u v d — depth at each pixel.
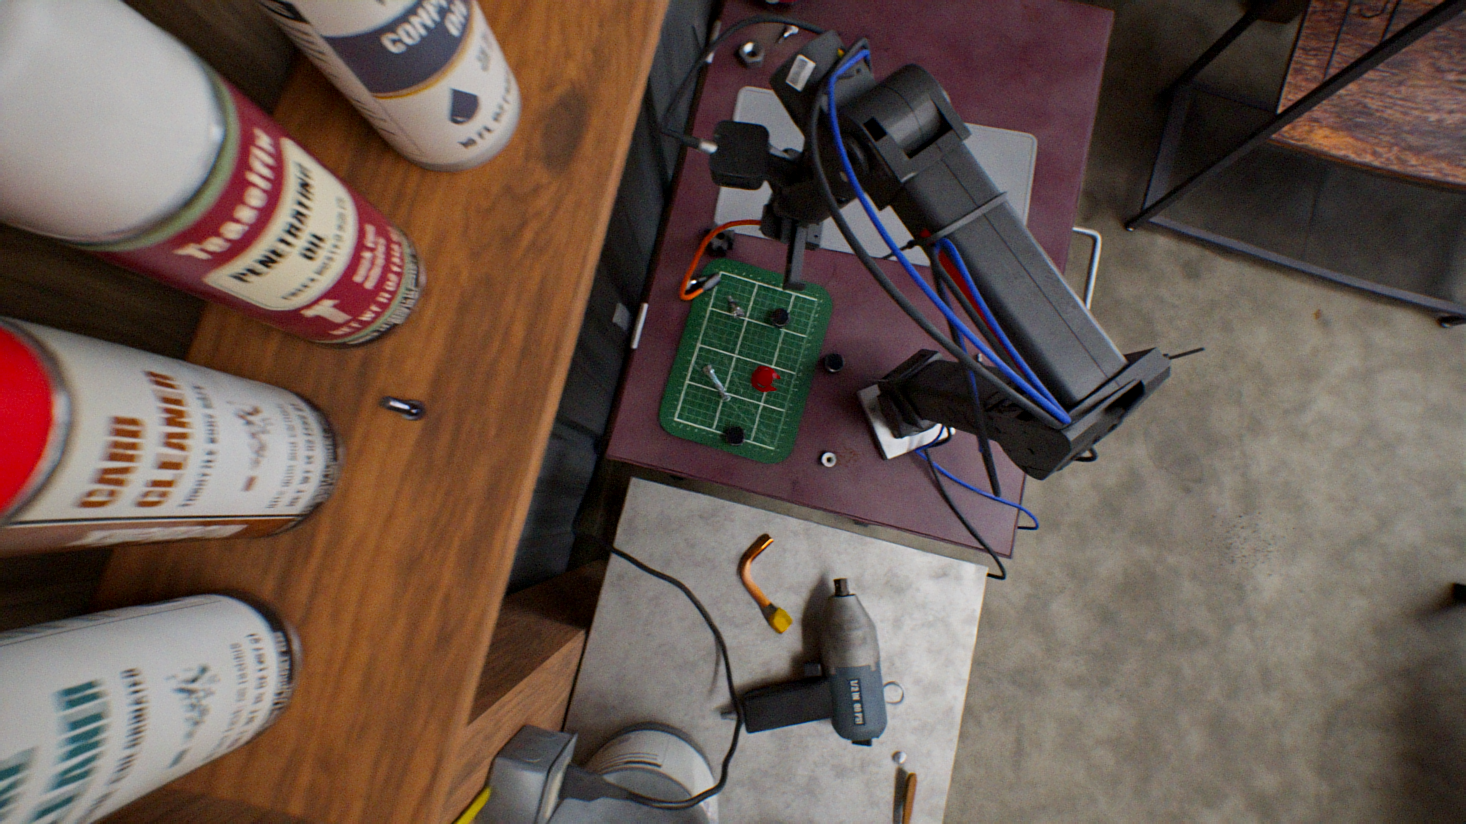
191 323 0.362
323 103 0.382
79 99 0.184
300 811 0.333
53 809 0.231
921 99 0.514
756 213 1.006
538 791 0.614
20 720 0.220
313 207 0.272
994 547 0.944
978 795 1.741
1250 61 2.018
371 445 0.357
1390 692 1.783
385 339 0.362
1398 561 1.826
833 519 1.832
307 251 0.275
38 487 0.206
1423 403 1.883
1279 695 1.778
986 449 0.568
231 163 0.228
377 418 0.358
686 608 0.966
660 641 0.960
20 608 0.318
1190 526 1.835
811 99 0.574
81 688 0.237
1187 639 1.796
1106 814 1.737
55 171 0.190
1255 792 1.747
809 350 0.977
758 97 1.031
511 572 1.235
